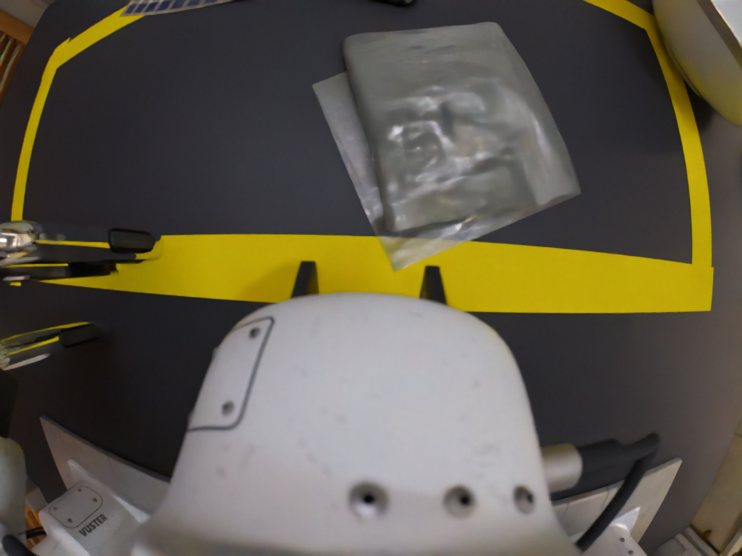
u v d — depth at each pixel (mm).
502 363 54
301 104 158
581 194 152
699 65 93
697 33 73
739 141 132
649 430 156
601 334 156
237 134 161
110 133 166
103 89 165
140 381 174
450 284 159
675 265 149
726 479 341
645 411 156
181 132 163
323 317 54
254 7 156
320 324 53
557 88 149
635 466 52
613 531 138
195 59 160
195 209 165
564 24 144
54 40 167
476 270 158
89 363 177
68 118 169
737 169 135
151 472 175
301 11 154
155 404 174
